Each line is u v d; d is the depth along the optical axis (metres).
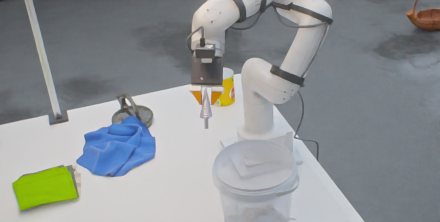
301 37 1.402
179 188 1.572
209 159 1.671
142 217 1.486
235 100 1.930
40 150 1.766
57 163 1.705
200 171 1.627
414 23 4.223
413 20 4.207
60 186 1.594
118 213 1.505
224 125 1.811
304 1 1.420
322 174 1.585
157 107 1.927
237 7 1.329
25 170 1.687
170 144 1.746
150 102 1.956
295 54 1.409
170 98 1.969
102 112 1.924
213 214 1.478
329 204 1.479
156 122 1.851
